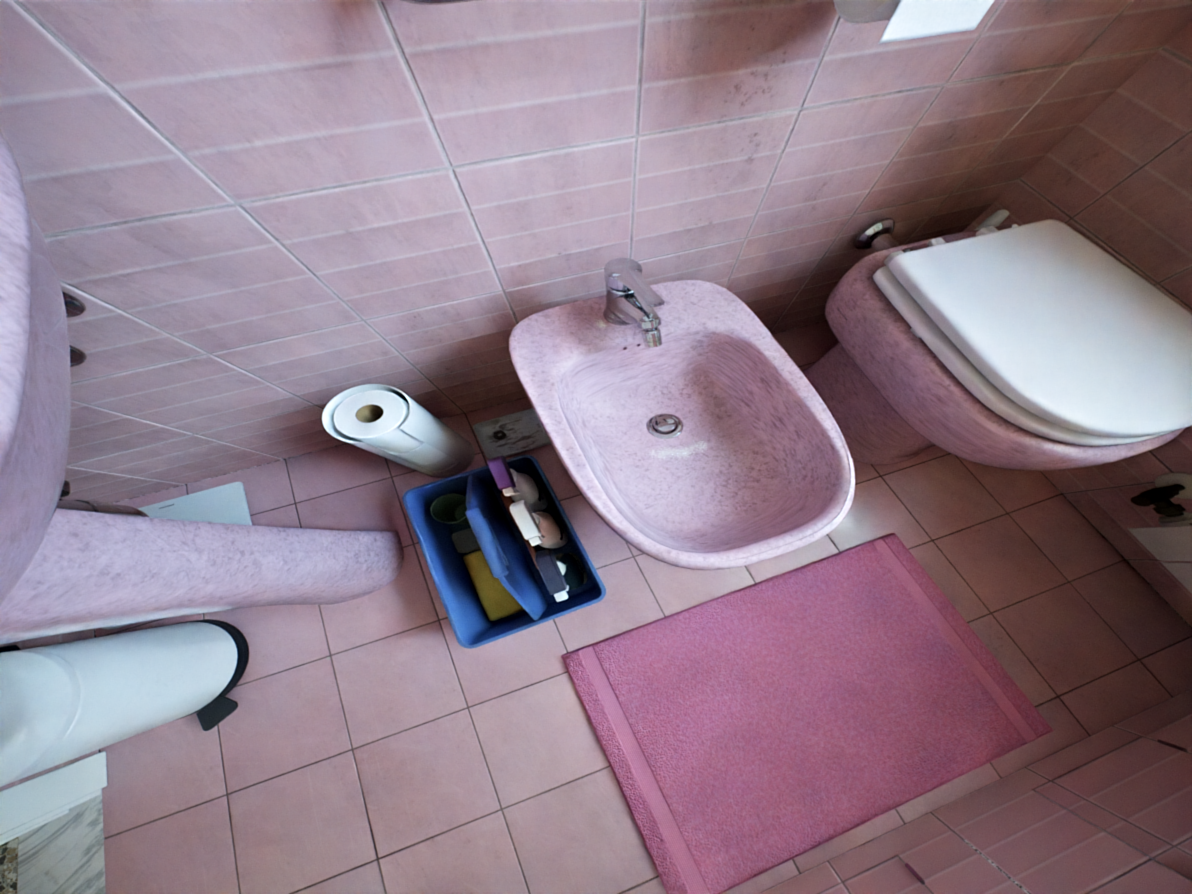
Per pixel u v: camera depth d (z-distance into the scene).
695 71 0.390
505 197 0.455
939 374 0.564
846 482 0.503
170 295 0.444
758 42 0.382
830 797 0.681
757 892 0.638
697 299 0.613
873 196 0.652
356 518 0.848
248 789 0.670
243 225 0.398
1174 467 0.722
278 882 0.627
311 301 0.509
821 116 0.480
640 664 0.750
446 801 0.671
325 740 0.699
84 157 0.313
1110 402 0.488
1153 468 0.749
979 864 0.575
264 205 0.386
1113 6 0.460
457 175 0.415
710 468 0.646
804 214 0.642
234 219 0.390
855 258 0.821
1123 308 0.545
